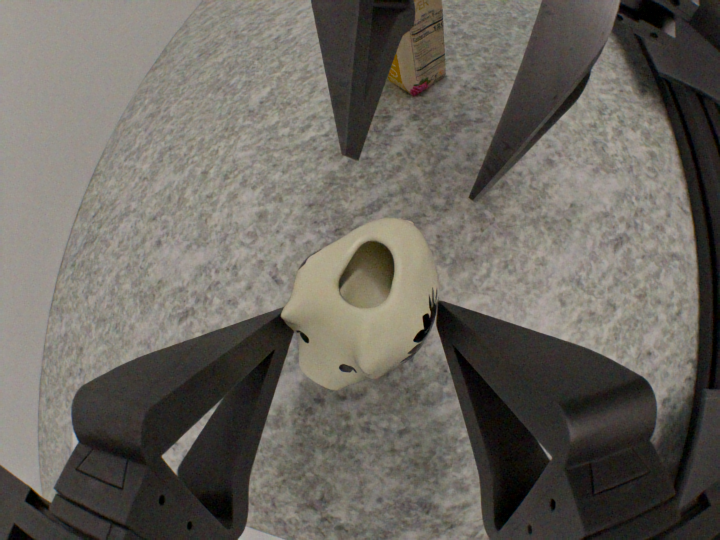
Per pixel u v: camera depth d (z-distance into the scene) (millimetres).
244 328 90
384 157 238
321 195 240
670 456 139
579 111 218
